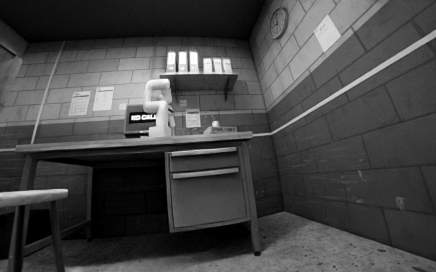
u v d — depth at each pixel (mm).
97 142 733
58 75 1466
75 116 1376
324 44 899
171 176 794
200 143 885
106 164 1247
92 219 1102
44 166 1174
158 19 1645
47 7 1220
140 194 1293
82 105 1424
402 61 510
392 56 543
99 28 1583
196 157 851
